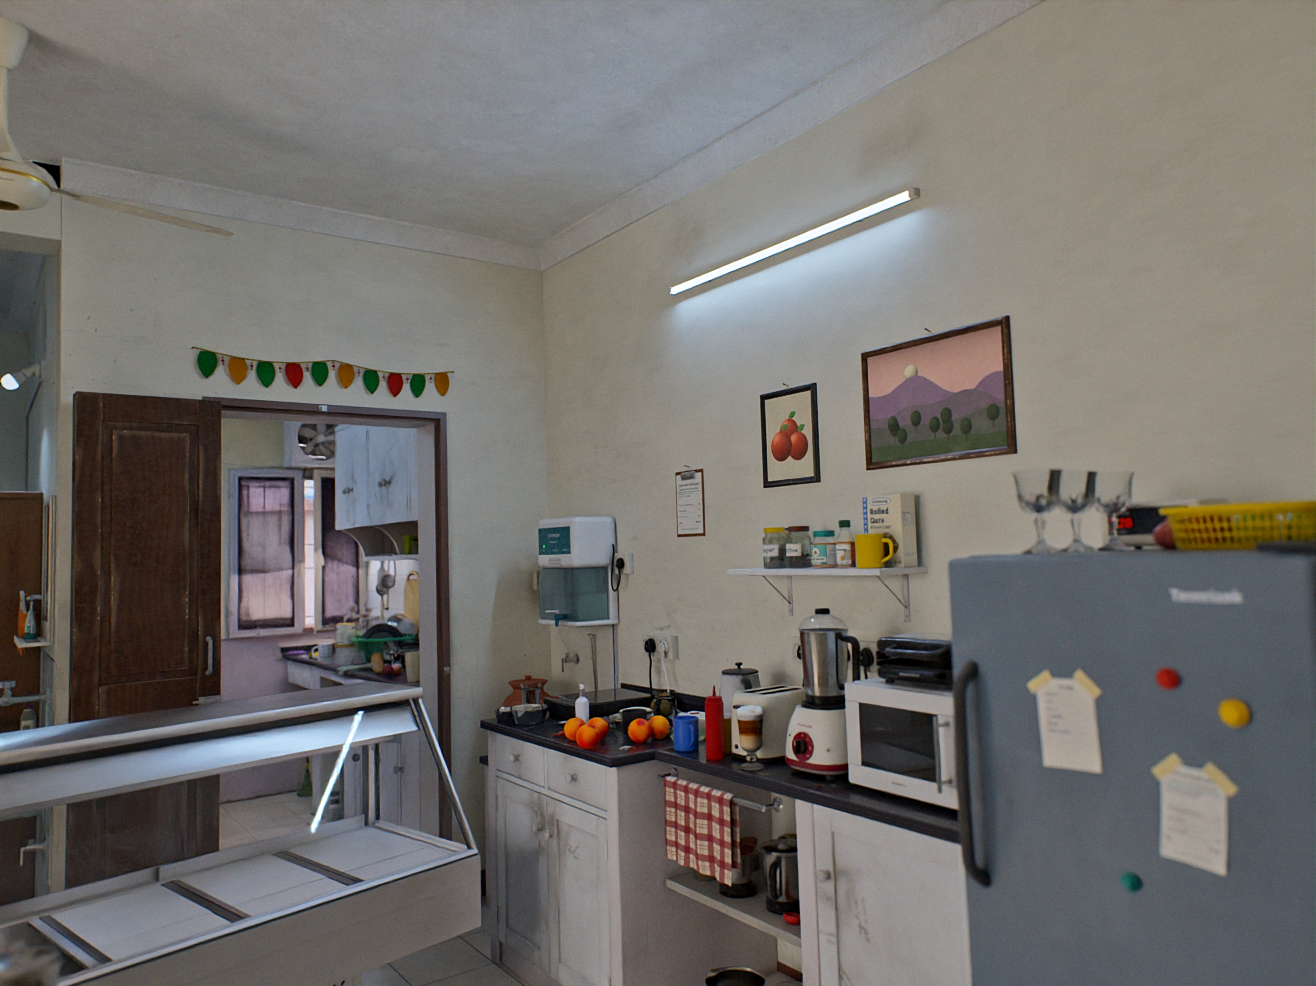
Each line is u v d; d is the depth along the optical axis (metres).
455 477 4.186
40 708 3.960
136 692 3.292
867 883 2.249
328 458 6.240
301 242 3.871
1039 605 1.625
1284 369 1.951
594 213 3.982
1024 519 2.421
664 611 3.679
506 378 4.368
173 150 3.301
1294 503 1.491
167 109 3.007
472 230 4.173
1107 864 1.525
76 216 3.418
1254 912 1.353
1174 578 1.445
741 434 3.322
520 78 2.864
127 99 2.939
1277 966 1.330
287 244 3.838
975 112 2.561
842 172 2.951
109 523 3.288
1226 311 2.042
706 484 3.478
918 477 2.694
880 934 2.215
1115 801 1.515
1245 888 1.363
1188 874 1.425
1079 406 2.306
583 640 4.167
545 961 3.155
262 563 6.059
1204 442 2.073
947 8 2.544
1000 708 1.684
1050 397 2.368
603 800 2.882
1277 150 1.970
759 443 3.245
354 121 3.115
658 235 3.749
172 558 3.391
